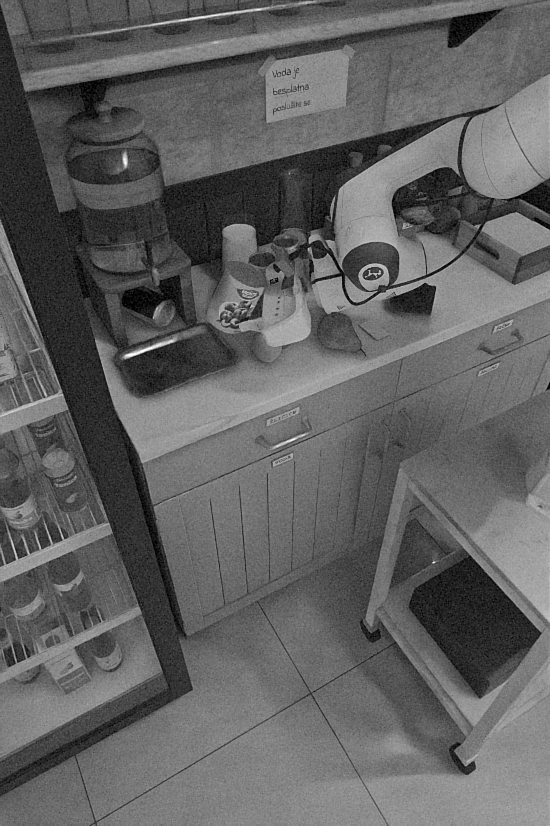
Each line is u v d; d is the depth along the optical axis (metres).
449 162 0.817
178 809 1.467
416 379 1.402
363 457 1.522
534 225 1.505
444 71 1.493
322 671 1.693
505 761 1.536
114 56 0.935
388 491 1.702
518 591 1.017
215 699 1.642
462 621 1.456
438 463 1.201
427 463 1.201
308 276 1.078
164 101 1.208
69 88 1.108
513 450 1.224
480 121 0.765
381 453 1.543
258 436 1.240
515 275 1.400
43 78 0.901
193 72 1.202
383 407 1.409
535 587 1.016
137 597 1.145
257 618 1.800
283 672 1.691
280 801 1.477
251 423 1.202
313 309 1.352
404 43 1.393
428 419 1.565
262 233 1.529
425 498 1.173
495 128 0.740
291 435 1.296
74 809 1.468
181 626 1.656
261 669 1.697
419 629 1.548
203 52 0.990
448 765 1.530
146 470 1.135
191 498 1.262
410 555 1.945
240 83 1.261
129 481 0.918
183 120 1.252
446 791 1.491
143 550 1.050
